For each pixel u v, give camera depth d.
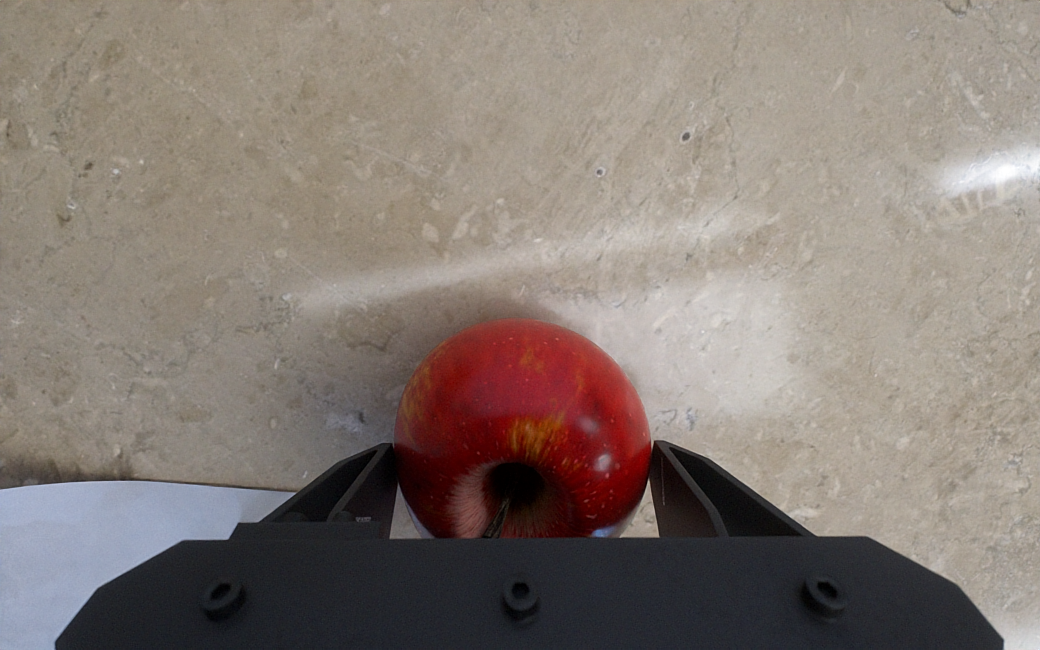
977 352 0.183
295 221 0.168
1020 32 0.168
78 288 0.168
